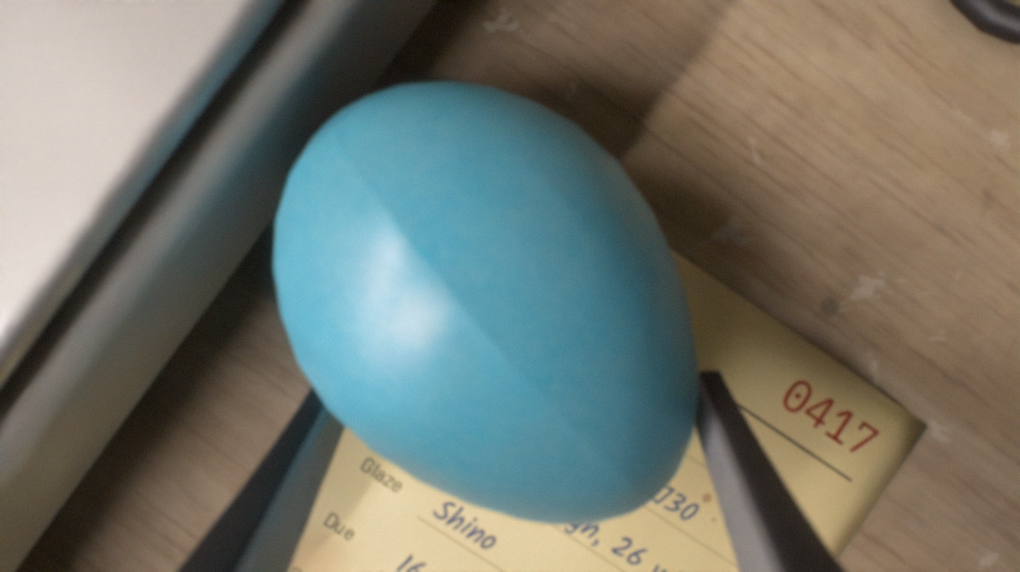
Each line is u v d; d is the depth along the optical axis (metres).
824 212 0.142
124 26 0.085
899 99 0.142
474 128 0.088
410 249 0.081
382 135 0.088
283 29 0.094
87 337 0.096
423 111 0.089
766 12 0.141
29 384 0.094
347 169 0.087
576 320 0.084
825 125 0.142
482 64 0.139
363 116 0.092
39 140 0.085
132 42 0.085
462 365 0.082
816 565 0.076
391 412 0.087
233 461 0.140
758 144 0.141
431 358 0.082
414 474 0.098
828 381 0.142
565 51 0.139
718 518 0.143
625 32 0.140
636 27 0.140
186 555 0.140
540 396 0.084
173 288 0.106
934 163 0.143
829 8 0.141
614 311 0.087
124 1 0.085
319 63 0.099
